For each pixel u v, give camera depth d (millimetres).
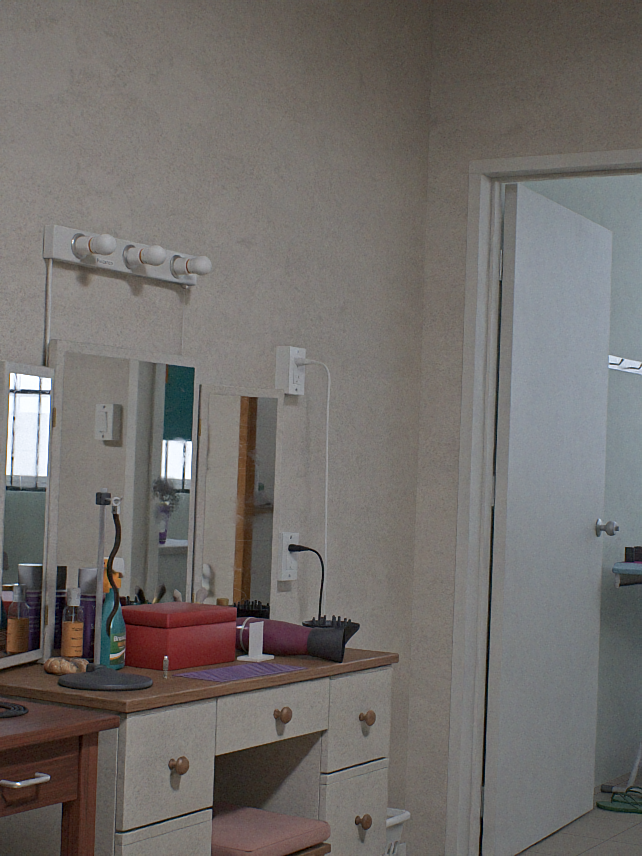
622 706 6159
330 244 4187
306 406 4098
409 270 4571
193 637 3209
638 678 6311
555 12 4467
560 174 4523
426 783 4578
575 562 5251
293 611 4062
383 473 4460
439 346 4616
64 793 2565
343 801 3405
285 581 4027
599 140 4383
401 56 4507
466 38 4611
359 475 4343
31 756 2494
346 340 4269
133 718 2768
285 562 3948
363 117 4326
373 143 4376
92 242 3222
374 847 3528
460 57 4619
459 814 4526
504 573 4654
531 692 4889
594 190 5803
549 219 4945
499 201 4680
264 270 3916
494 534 4673
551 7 4474
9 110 3116
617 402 6044
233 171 3792
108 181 3386
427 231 4652
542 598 4961
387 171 4448
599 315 5431
